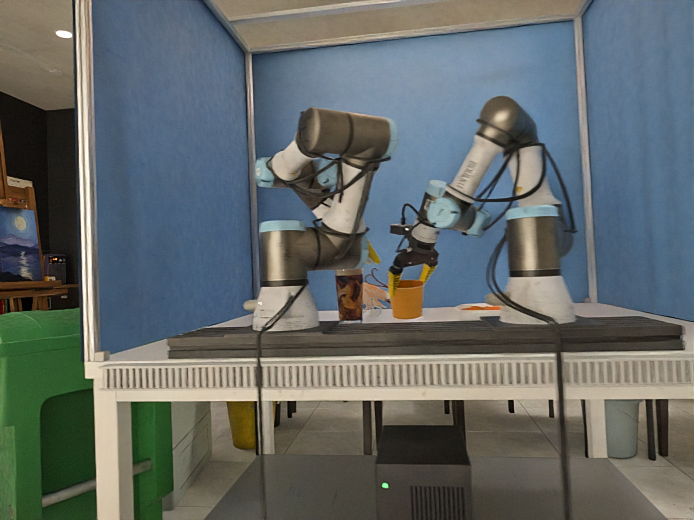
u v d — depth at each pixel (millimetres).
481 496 1397
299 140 861
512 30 1766
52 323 1267
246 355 875
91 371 903
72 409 1345
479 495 1404
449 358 807
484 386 775
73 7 928
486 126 928
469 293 1773
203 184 1478
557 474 1520
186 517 1818
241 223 1778
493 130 921
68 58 3866
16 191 3167
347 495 1438
